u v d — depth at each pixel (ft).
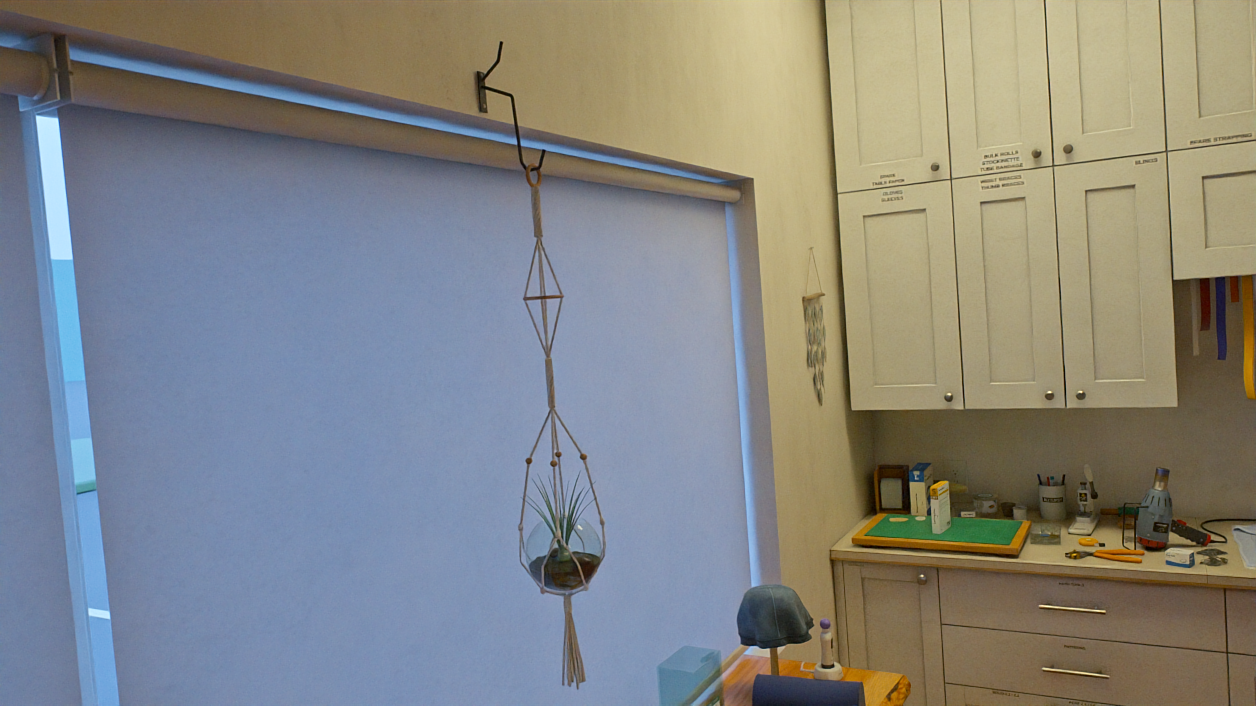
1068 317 9.486
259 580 3.991
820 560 9.785
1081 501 10.138
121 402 3.488
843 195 10.519
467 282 5.305
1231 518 10.027
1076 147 9.327
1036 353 9.661
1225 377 9.951
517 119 5.323
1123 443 10.479
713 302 8.326
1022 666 9.242
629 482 6.850
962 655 9.520
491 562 5.388
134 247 3.559
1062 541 9.640
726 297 8.590
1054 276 9.519
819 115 10.426
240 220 3.984
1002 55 9.617
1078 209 9.362
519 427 5.683
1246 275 8.834
